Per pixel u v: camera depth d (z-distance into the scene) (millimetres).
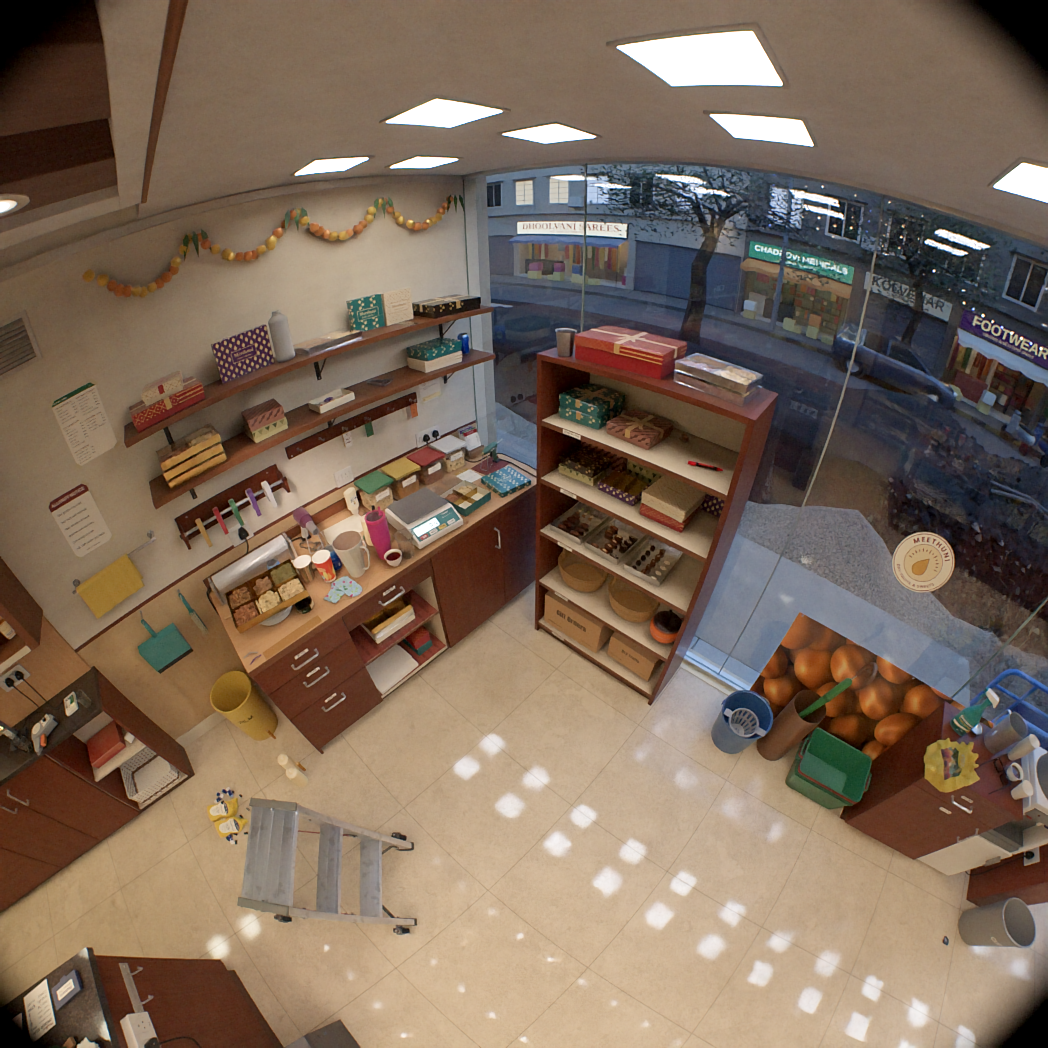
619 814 1827
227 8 180
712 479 1469
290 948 1193
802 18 207
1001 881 848
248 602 1617
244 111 451
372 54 373
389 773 2008
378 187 1558
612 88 566
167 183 675
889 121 361
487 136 1010
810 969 1010
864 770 1593
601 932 1358
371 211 1564
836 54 249
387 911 1303
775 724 1876
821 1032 763
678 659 2240
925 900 1065
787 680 1971
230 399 1574
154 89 221
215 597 1779
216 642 1969
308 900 1409
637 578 1955
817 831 1567
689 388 1369
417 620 2288
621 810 1843
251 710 1928
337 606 1761
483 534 2317
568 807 1874
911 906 1072
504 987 1161
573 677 2489
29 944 736
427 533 2050
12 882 823
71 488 1112
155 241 989
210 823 1620
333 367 1906
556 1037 963
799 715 1808
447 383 2508
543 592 2584
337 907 1076
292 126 613
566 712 2308
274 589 1688
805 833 1576
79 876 1117
